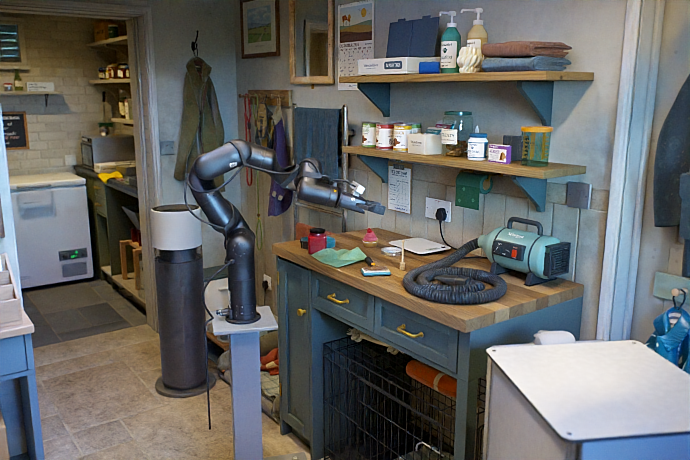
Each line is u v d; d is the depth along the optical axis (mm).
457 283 2064
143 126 3808
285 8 3435
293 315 2672
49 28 5158
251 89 3859
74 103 5371
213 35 3866
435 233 2698
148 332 4092
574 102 2082
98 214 5085
